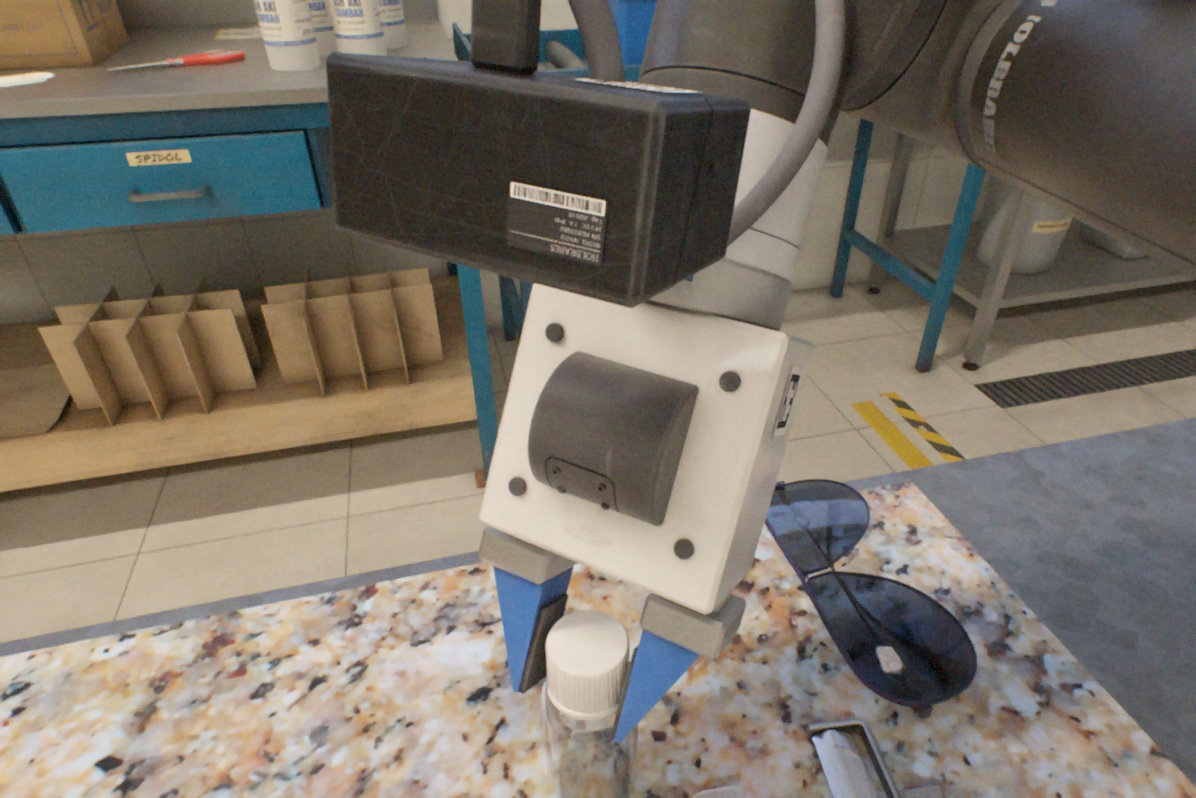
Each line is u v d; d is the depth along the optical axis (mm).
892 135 2277
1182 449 480
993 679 341
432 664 349
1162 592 384
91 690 340
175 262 1952
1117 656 352
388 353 1695
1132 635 362
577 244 122
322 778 305
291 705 332
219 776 306
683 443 217
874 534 417
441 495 1657
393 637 362
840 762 302
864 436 1825
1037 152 199
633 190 115
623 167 115
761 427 210
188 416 1566
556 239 124
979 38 219
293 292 1649
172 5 1650
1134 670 346
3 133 1102
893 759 310
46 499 1659
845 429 1849
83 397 1576
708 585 217
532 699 333
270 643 360
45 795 301
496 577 262
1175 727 323
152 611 1398
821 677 342
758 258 216
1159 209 166
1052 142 192
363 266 2081
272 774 307
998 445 1792
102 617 1388
